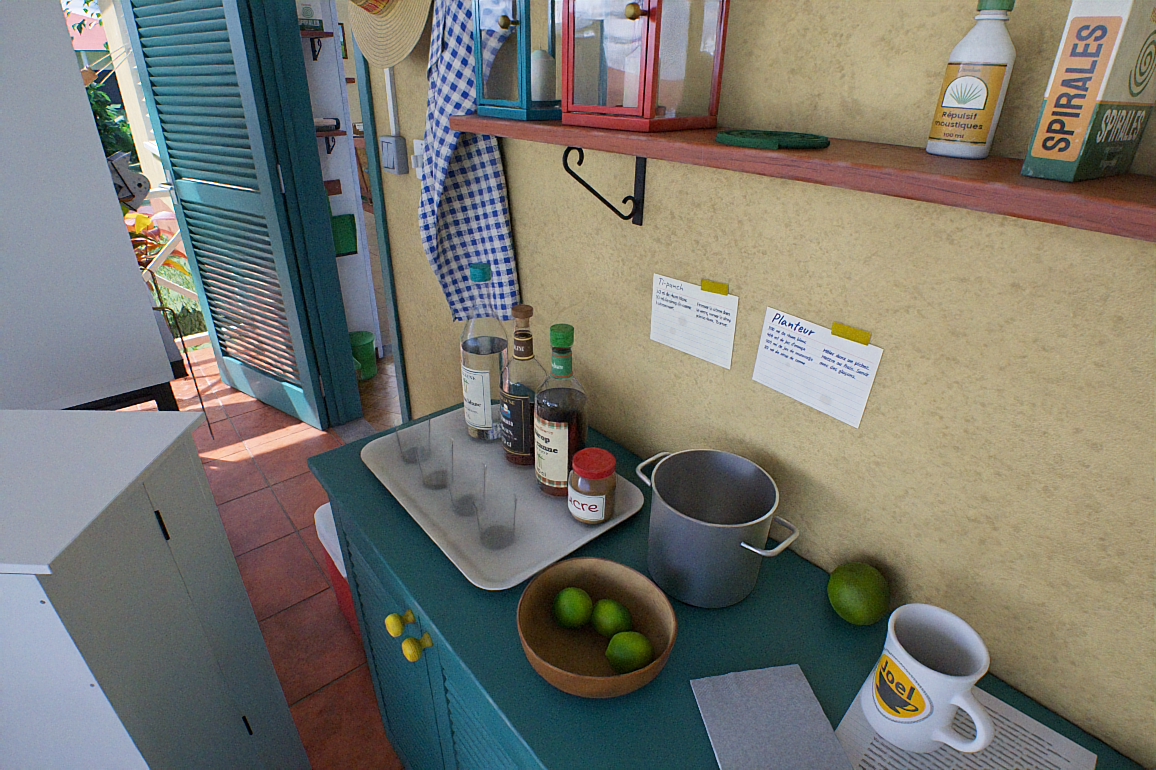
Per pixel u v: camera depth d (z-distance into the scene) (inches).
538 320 44.85
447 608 28.40
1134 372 18.78
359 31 47.23
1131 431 19.27
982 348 22.20
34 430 29.05
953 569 25.54
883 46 21.75
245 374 112.01
